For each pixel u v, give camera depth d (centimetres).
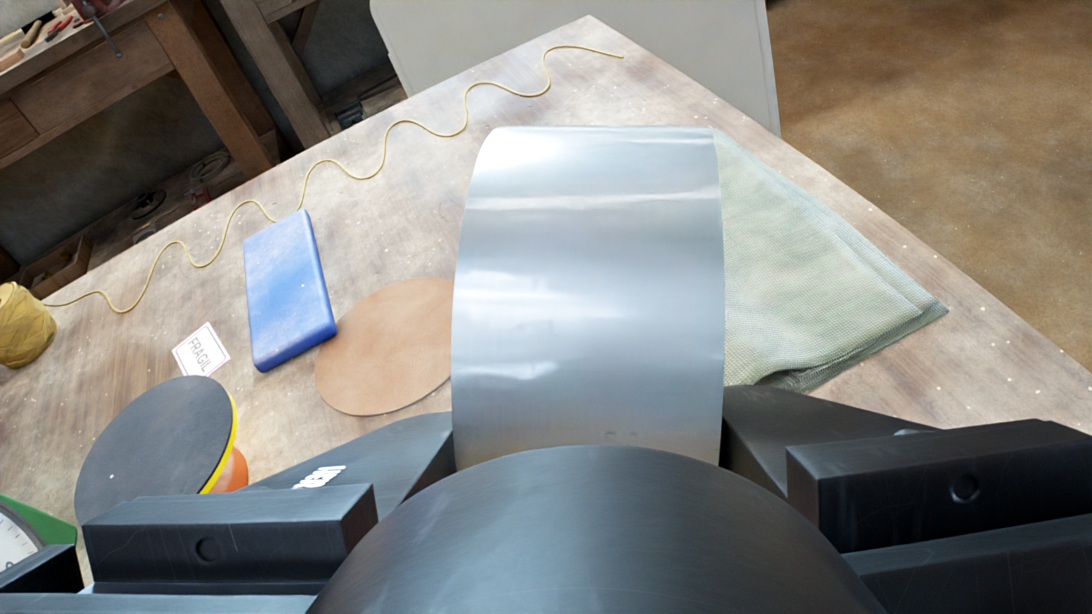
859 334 38.1
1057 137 157.9
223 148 242.5
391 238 58.6
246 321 56.8
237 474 43.2
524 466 5.7
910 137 172.9
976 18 202.7
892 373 36.7
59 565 8.3
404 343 49.1
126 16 155.7
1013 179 152.9
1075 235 136.9
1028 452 7.1
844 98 191.7
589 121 62.3
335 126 224.2
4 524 40.2
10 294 61.5
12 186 219.7
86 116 168.8
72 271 208.4
